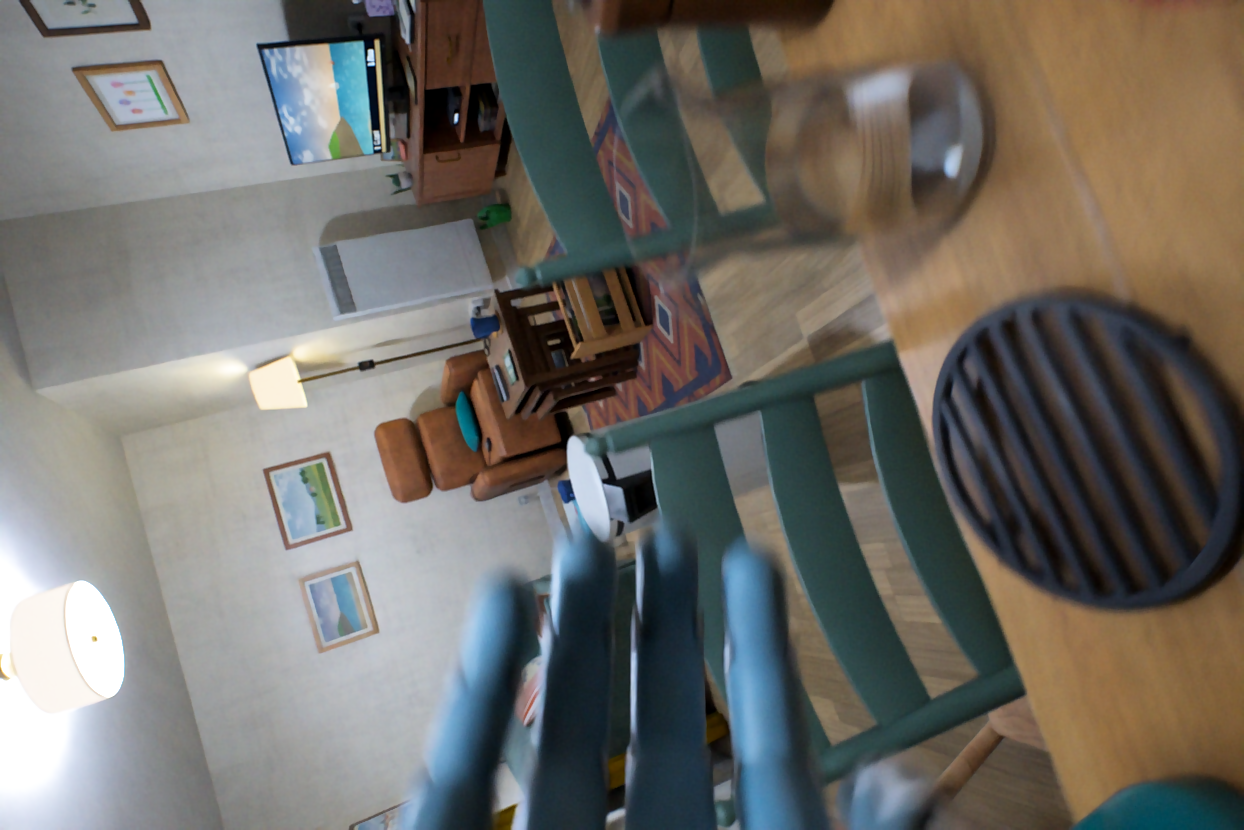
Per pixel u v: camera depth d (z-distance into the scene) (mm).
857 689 688
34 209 3609
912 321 494
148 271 3753
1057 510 410
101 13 2680
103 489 4004
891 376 753
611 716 3147
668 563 154
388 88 3308
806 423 733
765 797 131
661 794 134
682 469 701
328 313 3974
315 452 4847
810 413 735
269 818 4369
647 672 153
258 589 4591
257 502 4687
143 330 3692
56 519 3334
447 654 4839
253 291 3883
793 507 721
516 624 133
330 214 4083
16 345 3464
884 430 748
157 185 3737
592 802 131
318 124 3328
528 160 773
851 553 730
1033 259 398
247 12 2899
